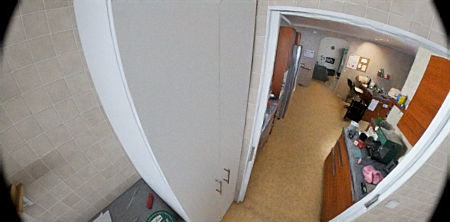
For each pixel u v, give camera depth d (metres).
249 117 0.893
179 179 0.429
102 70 0.291
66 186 0.455
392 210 0.500
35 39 0.253
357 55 3.920
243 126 0.880
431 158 0.302
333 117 3.400
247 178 1.284
